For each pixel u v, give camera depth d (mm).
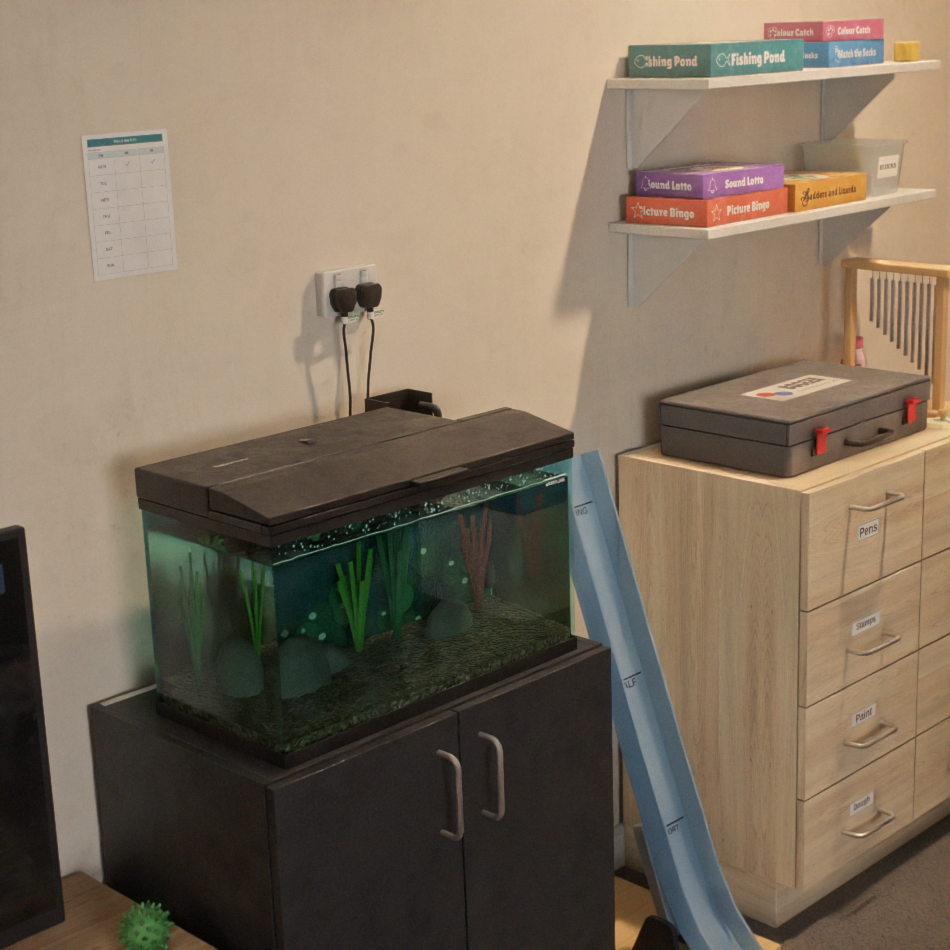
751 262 3657
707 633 3337
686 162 3447
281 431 2805
